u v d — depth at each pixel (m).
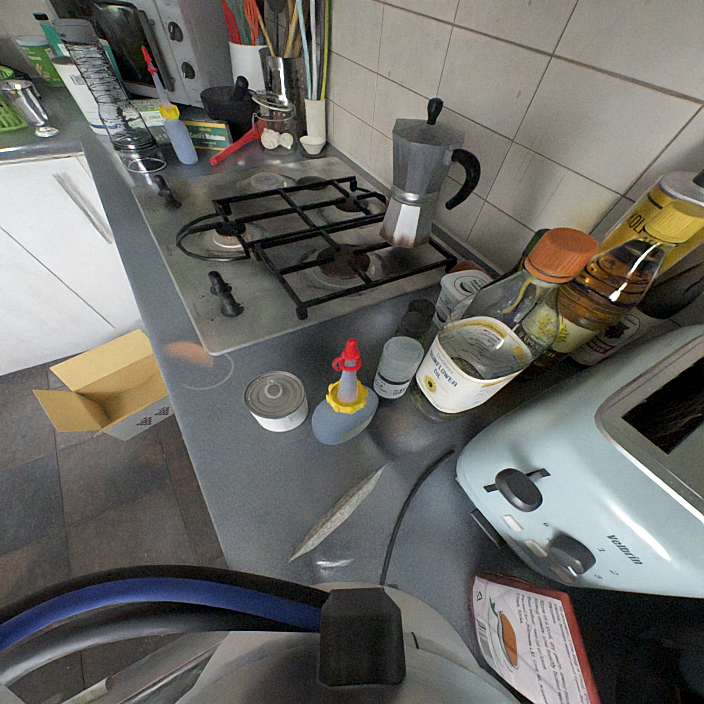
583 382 0.251
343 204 0.645
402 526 0.335
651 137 0.344
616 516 0.186
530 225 0.507
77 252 1.051
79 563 1.004
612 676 0.276
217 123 0.768
